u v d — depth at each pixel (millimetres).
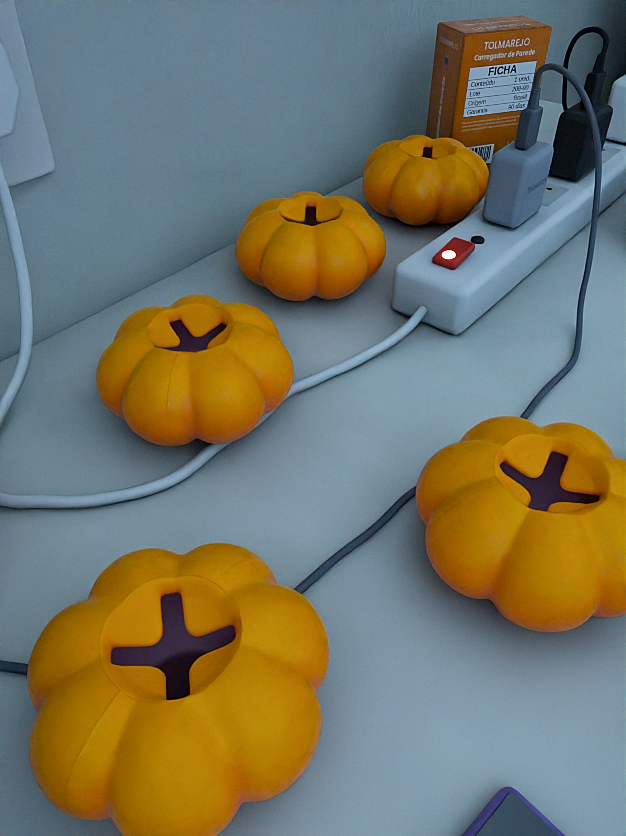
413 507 315
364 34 544
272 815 218
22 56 338
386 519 305
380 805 220
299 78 508
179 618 256
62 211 401
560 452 278
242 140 489
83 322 429
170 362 314
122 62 391
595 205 405
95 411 365
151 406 310
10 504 310
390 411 365
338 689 249
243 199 515
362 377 387
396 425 357
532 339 416
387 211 521
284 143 525
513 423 283
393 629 267
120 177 422
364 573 287
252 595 221
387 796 222
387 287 462
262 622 213
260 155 510
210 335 381
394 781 226
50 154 371
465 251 415
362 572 288
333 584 283
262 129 500
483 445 274
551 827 208
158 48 405
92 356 402
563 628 244
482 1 659
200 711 193
